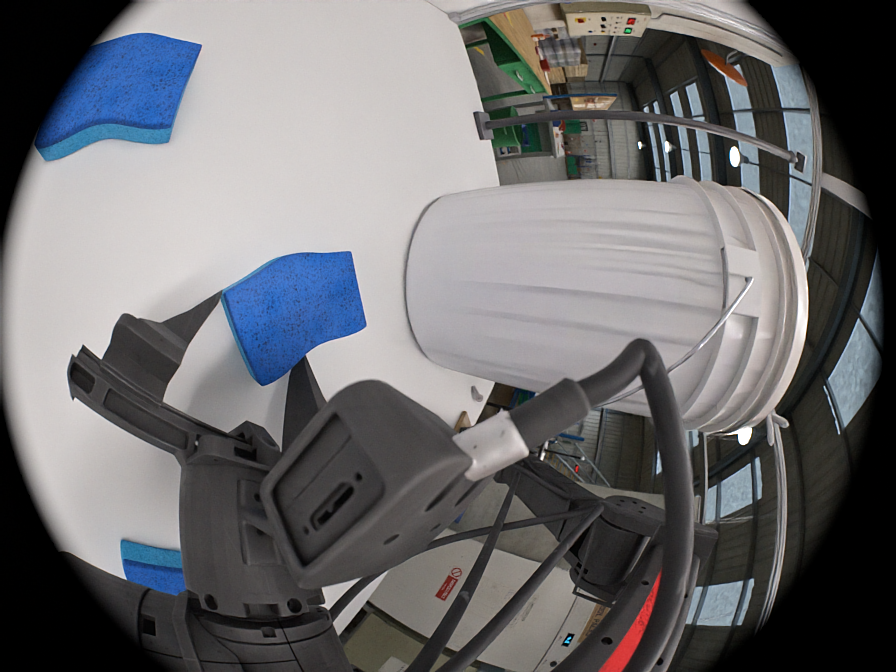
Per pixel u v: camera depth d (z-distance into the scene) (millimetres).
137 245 66
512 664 318
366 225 220
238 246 126
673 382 142
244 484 54
